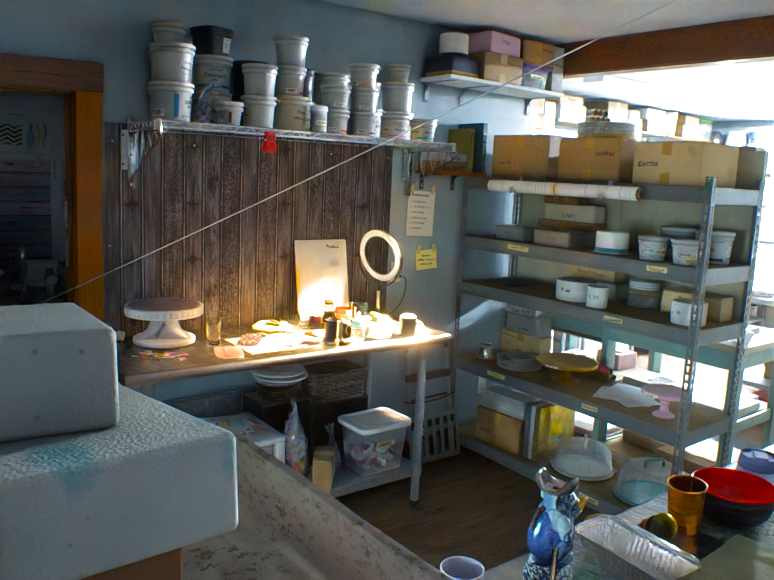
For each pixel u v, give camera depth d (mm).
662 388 3204
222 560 430
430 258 3951
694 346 2899
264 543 453
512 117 4171
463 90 3886
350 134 3197
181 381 3169
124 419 337
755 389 5719
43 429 304
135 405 364
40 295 3133
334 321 3054
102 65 2738
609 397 3446
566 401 3474
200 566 422
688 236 3208
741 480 1509
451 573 1112
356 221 3606
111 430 318
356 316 3038
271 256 3342
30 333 301
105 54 2757
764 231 7427
